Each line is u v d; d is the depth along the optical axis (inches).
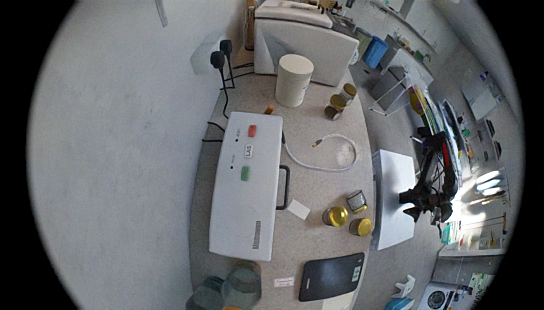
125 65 3.54
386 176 20.58
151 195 8.05
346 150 19.39
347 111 21.87
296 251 14.50
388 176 20.61
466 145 33.41
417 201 14.37
